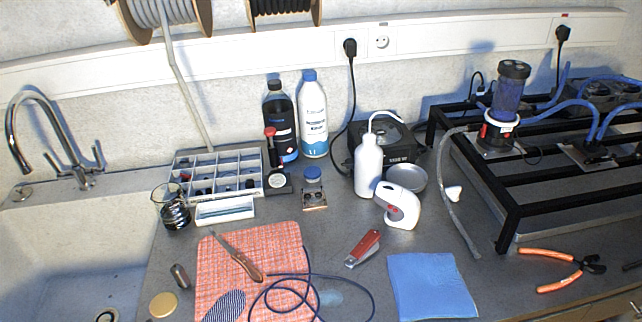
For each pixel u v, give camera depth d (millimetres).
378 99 1155
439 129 1175
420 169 981
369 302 705
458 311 671
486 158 835
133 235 1129
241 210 907
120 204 1058
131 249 1159
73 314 1064
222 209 919
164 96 1029
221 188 982
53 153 1067
